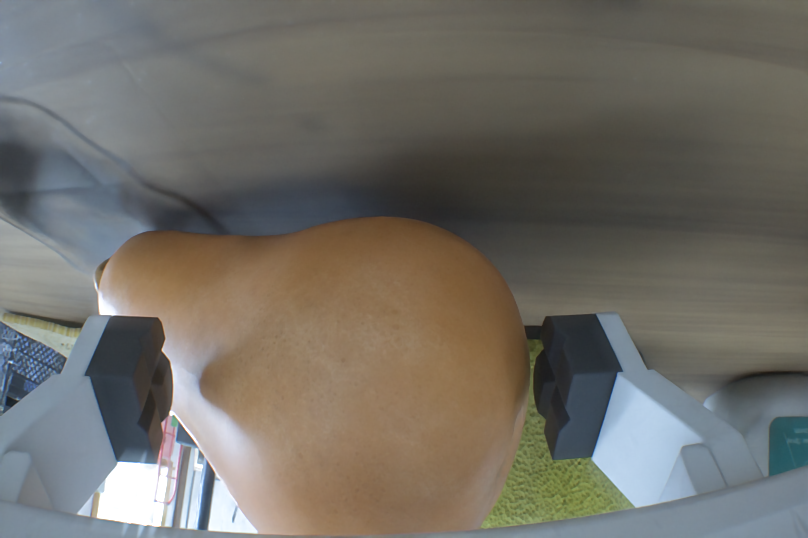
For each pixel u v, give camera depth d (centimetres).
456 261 10.0
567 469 15.7
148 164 12.3
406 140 10.3
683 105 8.0
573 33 7.4
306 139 10.7
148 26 8.3
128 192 13.3
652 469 8.7
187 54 8.8
